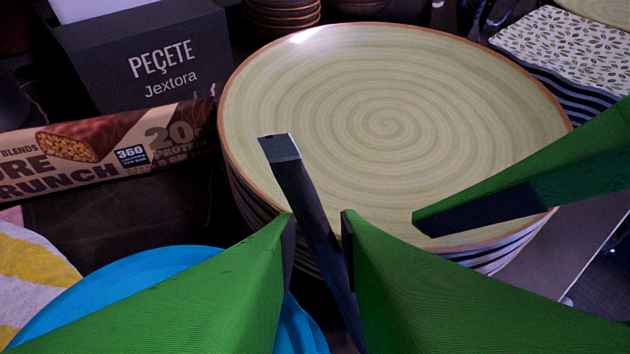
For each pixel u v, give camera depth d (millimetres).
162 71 336
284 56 291
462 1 390
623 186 91
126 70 315
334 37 311
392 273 53
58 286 202
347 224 97
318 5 413
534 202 98
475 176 227
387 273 53
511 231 178
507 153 238
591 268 1263
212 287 51
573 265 251
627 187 91
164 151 278
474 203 101
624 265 1275
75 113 342
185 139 278
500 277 243
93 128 247
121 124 251
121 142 259
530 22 350
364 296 65
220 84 380
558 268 249
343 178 223
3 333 192
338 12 470
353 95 280
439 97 281
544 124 242
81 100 355
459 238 179
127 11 329
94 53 291
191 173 296
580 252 258
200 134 281
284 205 186
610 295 1200
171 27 318
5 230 238
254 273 57
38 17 331
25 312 196
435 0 406
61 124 243
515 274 245
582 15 380
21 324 192
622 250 1315
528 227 178
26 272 212
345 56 309
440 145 245
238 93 252
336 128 254
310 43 304
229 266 60
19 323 193
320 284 236
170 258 141
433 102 277
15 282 208
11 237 234
